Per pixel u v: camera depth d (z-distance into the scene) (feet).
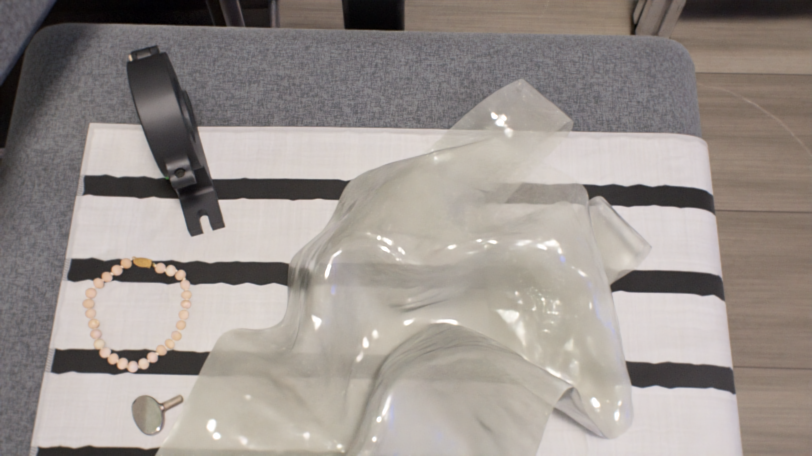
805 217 3.581
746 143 3.704
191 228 1.843
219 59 2.036
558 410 1.735
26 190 1.916
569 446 1.710
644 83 2.010
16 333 1.799
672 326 1.797
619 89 2.004
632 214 1.889
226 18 2.796
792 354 3.374
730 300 3.453
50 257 1.859
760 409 3.298
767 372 3.349
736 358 3.369
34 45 2.067
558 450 1.707
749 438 3.259
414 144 1.952
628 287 1.828
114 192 1.911
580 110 1.985
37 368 1.773
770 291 3.466
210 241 1.868
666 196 1.903
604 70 2.023
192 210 1.858
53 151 1.950
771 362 3.363
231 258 1.854
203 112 1.985
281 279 1.837
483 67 2.027
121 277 1.839
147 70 1.648
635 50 2.046
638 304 1.815
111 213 1.892
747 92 3.794
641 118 1.977
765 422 3.280
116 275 1.831
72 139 1.961
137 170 1.930
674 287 1.828
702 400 1.744
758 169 3.660
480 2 3.966
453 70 2.024
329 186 1.915
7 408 1.744
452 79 2.015
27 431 1.727
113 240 1.870
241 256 1.856
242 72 2.023
